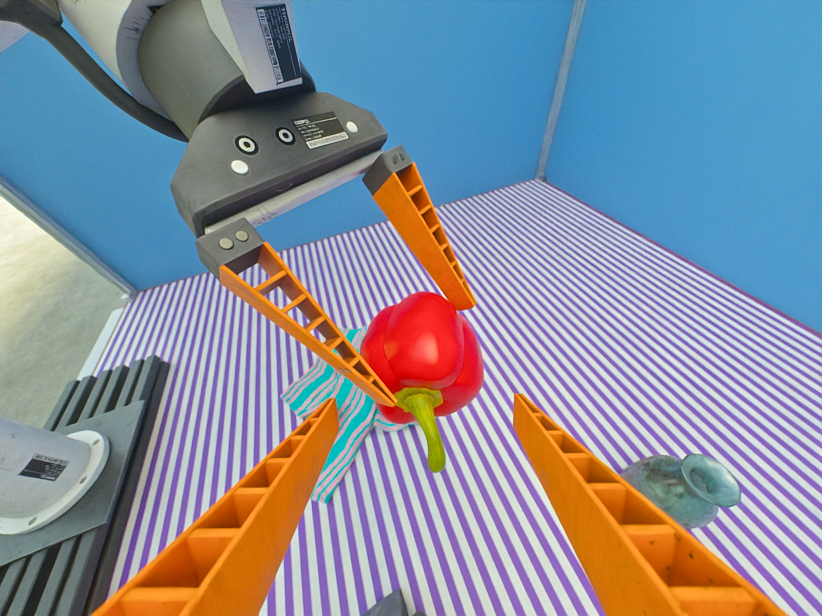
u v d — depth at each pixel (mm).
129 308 700
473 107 730
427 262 182
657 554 62
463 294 180
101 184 572
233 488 78
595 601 296
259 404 488
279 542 79
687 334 499
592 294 583
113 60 100
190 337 612
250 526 67
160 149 568
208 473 420
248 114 112
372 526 357
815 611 278
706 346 480
